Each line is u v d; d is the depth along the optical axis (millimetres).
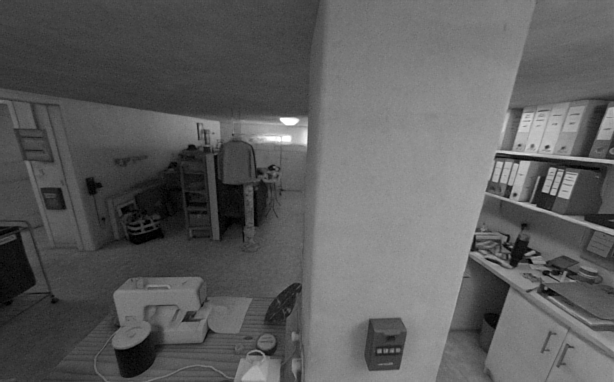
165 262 3032
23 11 614
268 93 1737
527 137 1733
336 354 616
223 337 1136
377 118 451
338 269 541
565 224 1725
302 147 6788
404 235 530
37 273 2692
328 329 589
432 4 404
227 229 4128
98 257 3073
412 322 607
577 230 1652
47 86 1914
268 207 5437
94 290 2462
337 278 548
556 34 601
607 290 1444
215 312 1232
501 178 1928
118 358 909
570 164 1702
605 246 1489
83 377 928
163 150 4866
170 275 2771
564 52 714
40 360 1715
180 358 1023
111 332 1135
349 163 472
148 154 4365
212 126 7768
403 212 514
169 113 4868
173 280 1098
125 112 3747
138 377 938
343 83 428
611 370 1058
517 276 1586
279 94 1759
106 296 2384
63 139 2783
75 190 2960
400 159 478
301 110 2901
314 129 545
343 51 413
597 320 1195
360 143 462
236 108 3047
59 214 3125
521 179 1754
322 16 429
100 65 1143
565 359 1234
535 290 1443
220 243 3608
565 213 1486
